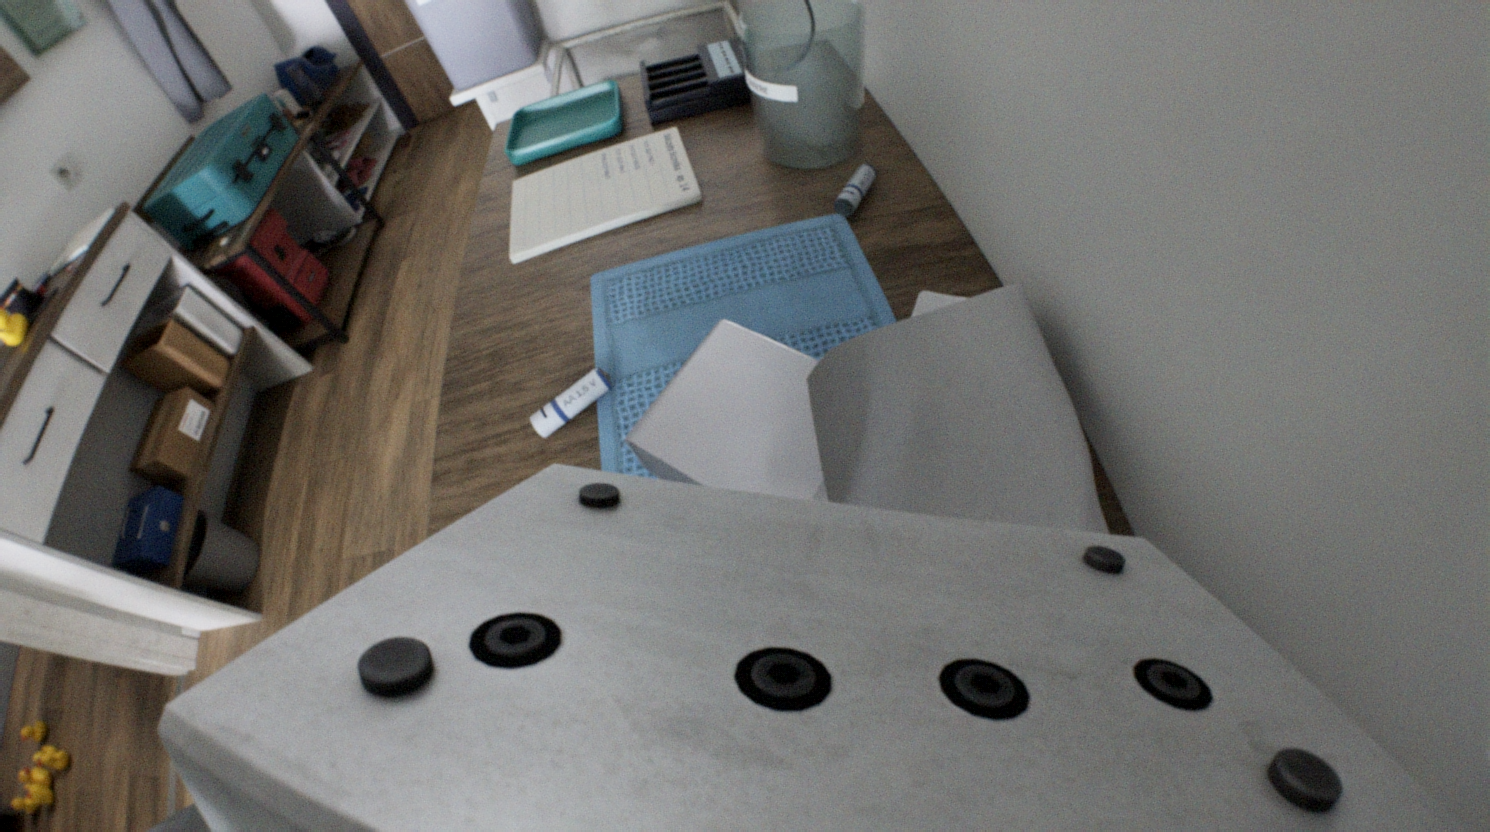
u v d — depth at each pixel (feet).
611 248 1.167
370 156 7.251
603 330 1.039
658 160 1.275
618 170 1.278
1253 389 0.468
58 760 3.063
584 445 0.931
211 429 3.785
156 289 3.608
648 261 1.116
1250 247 0.426
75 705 3.513
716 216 1.174
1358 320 0.326
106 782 3.105
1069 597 0.193
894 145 1.238
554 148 1.380
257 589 3.977
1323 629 0.404
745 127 1.344
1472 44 0.165
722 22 3.249
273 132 4.266
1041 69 0.660
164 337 3.377
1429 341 0.264
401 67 6.849
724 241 1.117
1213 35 0.373
